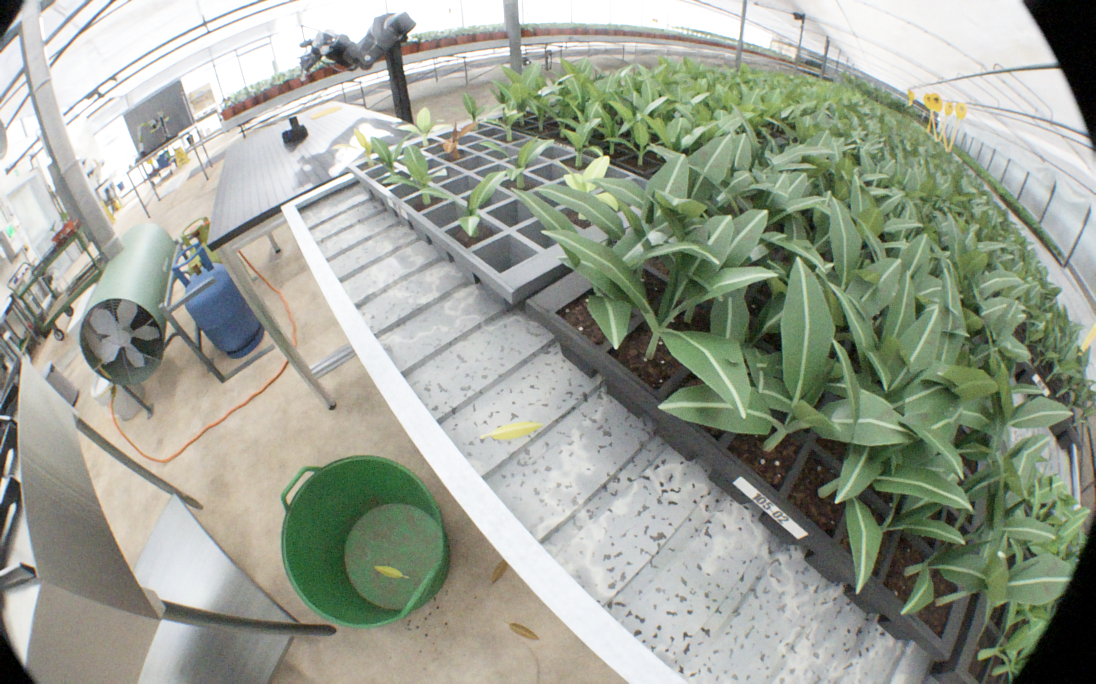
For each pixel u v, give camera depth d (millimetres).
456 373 355
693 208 277
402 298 433
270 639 589
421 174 441
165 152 5020
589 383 341
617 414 317
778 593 193
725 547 228
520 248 402
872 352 184
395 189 521
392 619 598
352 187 674
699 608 200
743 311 226
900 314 196
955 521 135
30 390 276
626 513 258
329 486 878
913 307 190
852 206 319
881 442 137
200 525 784
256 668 518
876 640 132
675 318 313
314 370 1141
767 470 213
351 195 651
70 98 1600
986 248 264
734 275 198
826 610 170
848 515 136
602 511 264
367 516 1013
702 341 207
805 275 197
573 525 261
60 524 168
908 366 161
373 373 328
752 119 569
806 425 187
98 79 1988
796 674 141
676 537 246
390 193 503
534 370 363
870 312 218
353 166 608
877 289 215
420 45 4197
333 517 909
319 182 804
